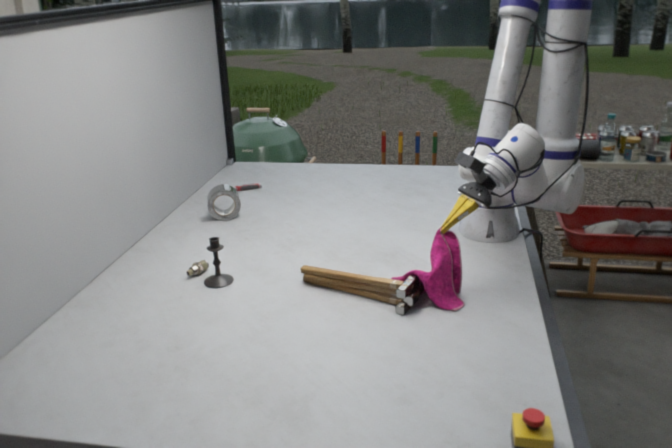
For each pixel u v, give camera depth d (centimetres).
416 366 142.8
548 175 187.4
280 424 126.1
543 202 191.1
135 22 210.6
